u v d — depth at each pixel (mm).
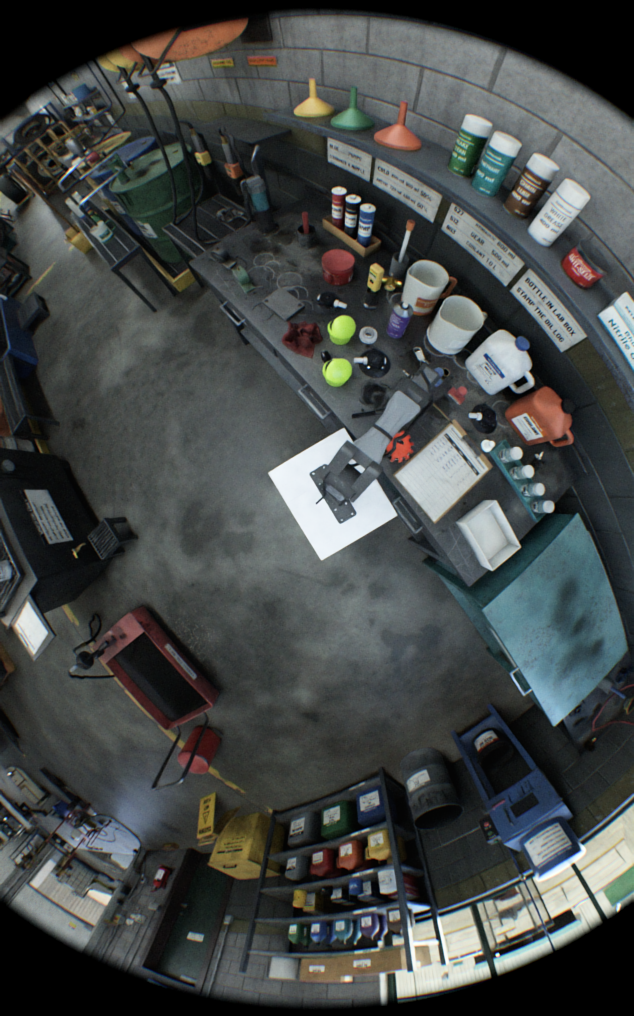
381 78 222
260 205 862
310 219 1033
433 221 734
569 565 1012
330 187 900
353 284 1041
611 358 415
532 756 1505
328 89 335
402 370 1048
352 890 926
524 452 1038
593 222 299
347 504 1053
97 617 2030
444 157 411
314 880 1341
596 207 255
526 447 1037
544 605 1022
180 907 1137
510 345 782
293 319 1057
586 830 608
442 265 899
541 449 1034
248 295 1060
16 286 1960
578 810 798
